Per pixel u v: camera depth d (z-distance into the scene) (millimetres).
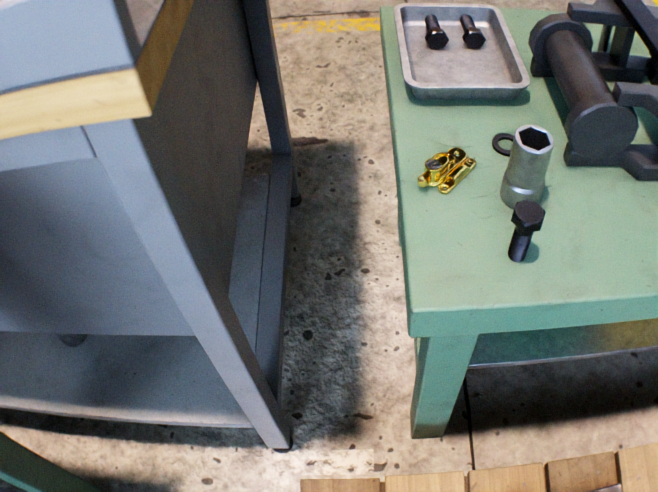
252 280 1037
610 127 588
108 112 315
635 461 813
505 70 752
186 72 616
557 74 658
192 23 631
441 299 557
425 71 757
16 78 285
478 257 582
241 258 1067
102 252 600
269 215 1122
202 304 561
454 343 681
